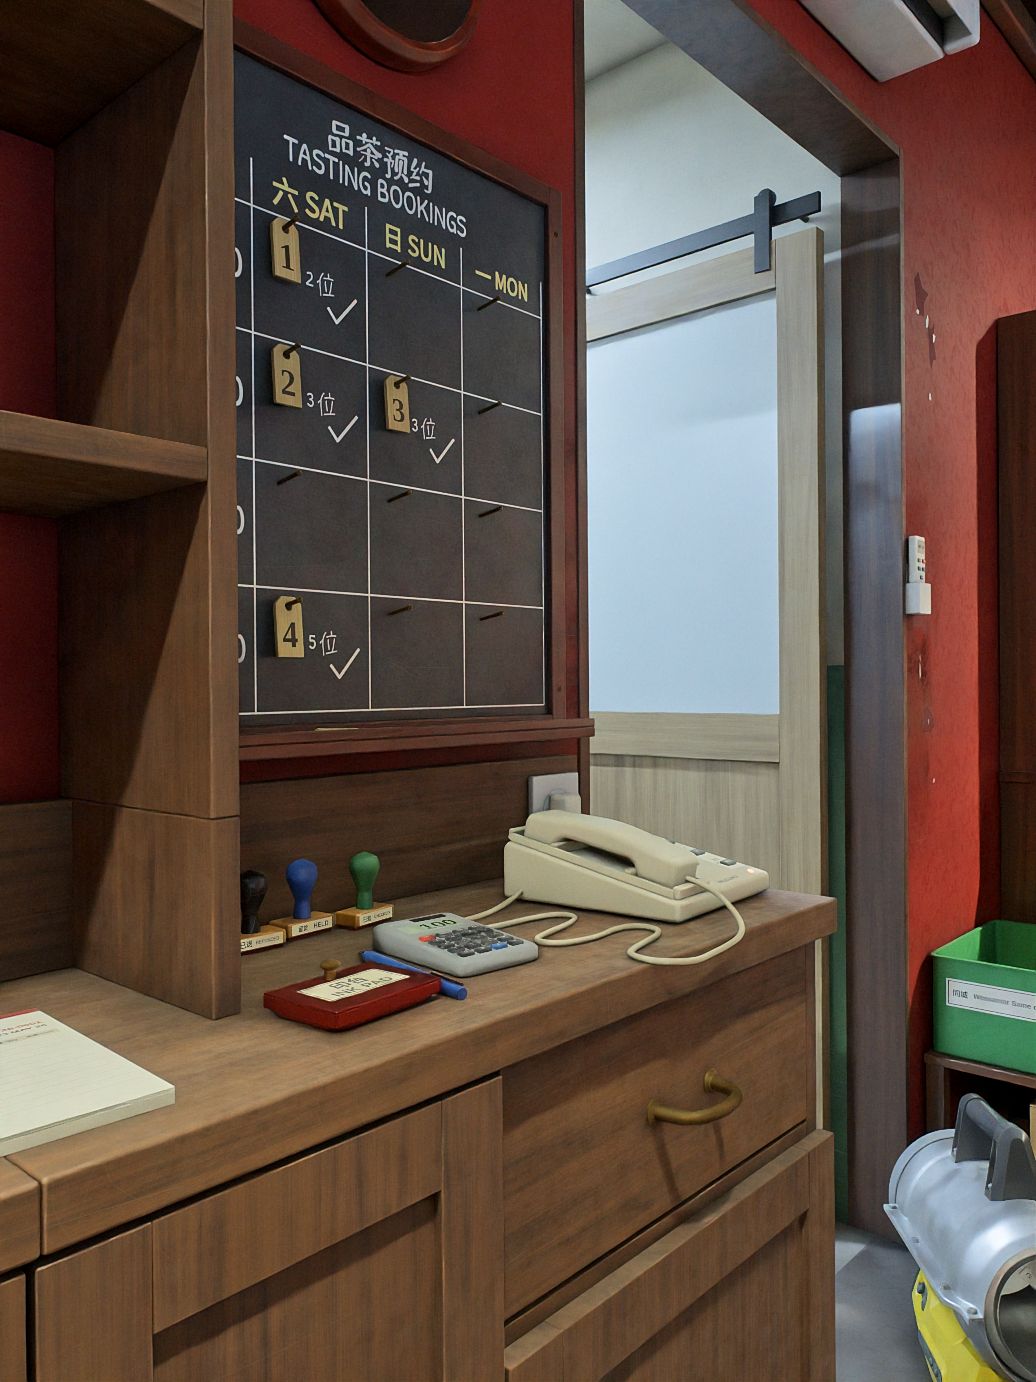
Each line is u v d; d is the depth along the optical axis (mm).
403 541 1072
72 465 622
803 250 2112
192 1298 515
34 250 809
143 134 725
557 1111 751
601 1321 760
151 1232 499
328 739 911
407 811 1063
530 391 1220
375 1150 602
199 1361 526
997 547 2498
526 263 1215
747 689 2220
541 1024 708
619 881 962
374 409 1044
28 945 781
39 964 787
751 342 2208
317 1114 569
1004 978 2035
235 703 687
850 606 2135
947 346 2258
